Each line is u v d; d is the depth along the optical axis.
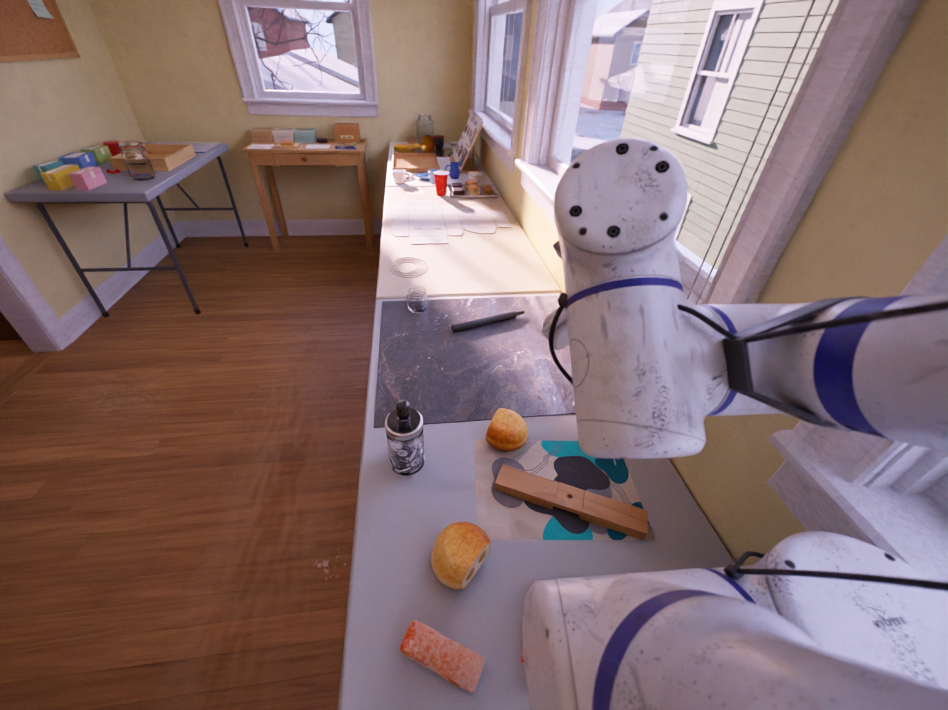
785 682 0.175
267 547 1.373
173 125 2.921
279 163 2.807
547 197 1.323
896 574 0.342
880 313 0.205
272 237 3.127
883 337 0.246
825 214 0.487
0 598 1.223
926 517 0.430
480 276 1.399
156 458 1.639
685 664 0.224
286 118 2.984
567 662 0.295
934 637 0.306
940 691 0.147
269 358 2.167
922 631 0.309
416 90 2.983
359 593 0.590
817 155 0.472
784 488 0.545
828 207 0.483
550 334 0.395
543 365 1.021
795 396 0.307
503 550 0.648
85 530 1.396
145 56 2.673
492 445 0.792
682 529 0.688
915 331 0.231
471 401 0.909
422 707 0.492
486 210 1.940
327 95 2.980
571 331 0.360
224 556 1.344
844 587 0.332
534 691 0.365
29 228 2.019
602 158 0.315
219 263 3.023
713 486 0.699
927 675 0.287
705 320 0.313
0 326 2.150
